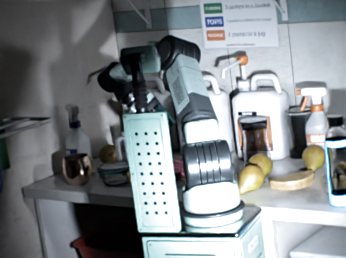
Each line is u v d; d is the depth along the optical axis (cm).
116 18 335.3
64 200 287.4
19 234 298.6
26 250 301.5
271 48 299.3
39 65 304.7
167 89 329.3
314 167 269.9
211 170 213.1
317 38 288.3
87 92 325.4
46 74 307.7
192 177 213.2
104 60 332.8
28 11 299.5
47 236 305.3
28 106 300.9
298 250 252.4
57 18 311.3
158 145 210.3
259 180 256.1
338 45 284.5
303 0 287.8
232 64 288.7
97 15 328.8
